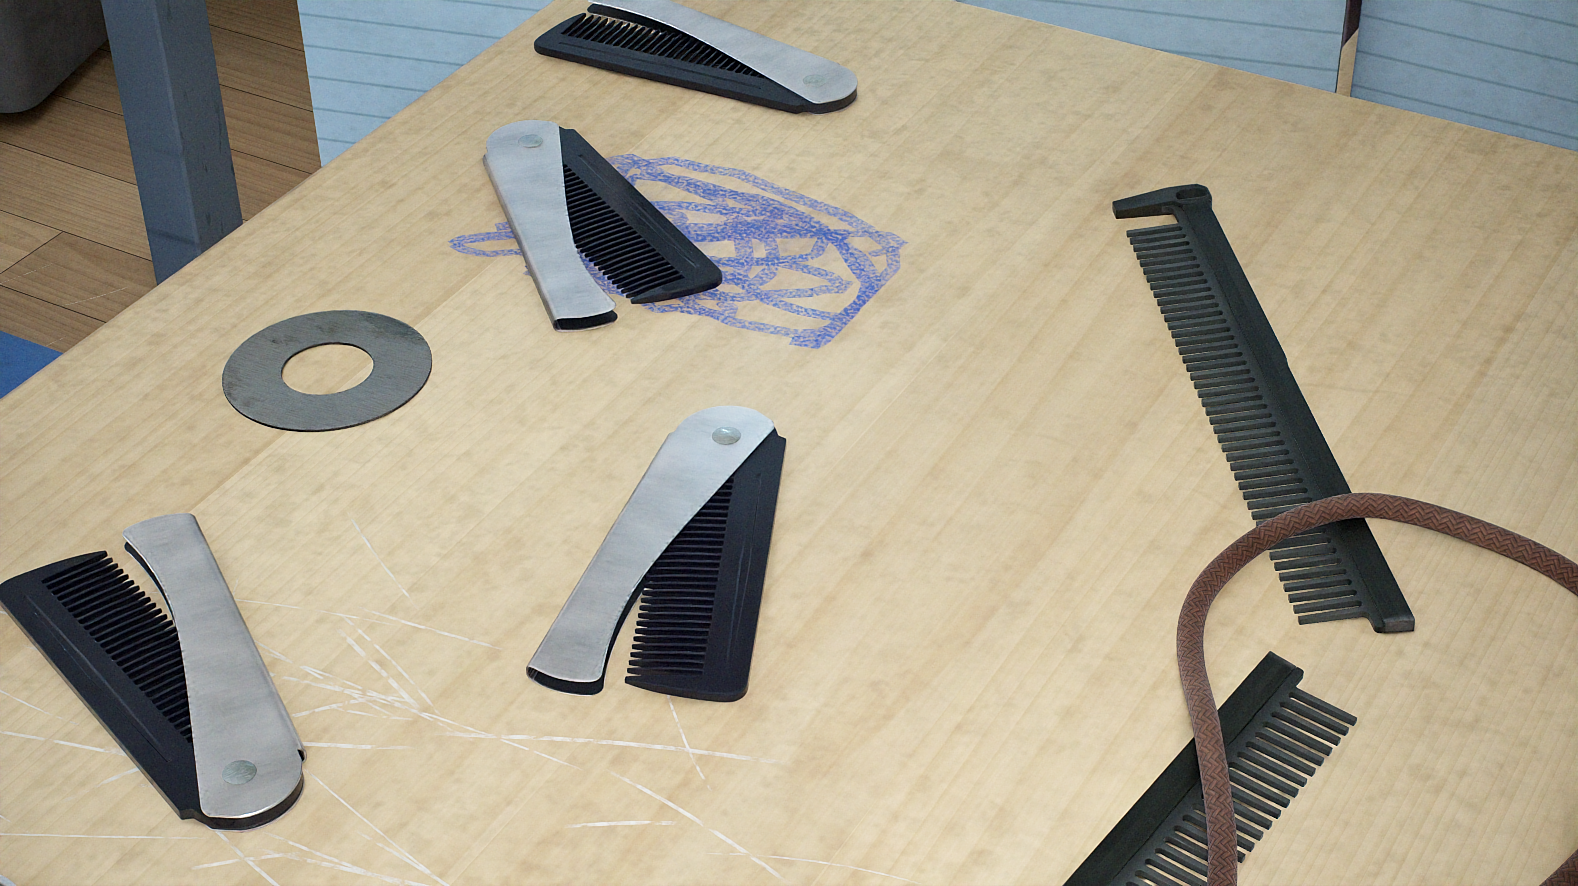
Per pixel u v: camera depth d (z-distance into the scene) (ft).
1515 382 2.001
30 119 7.181
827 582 1.819
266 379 2.027
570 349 2.059
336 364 2.048
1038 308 2.096
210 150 4.296
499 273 2.152
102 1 4.125
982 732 1.692
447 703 1.723
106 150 7.034
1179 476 1.911
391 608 1.804
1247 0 2.821
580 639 1.748
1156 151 2.296
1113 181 2.255
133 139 4.273
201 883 1.594
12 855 1.616
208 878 1.597
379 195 2.257
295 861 1.608
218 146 4.311
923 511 1.883
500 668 1.751
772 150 2.309
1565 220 2.191
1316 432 1.931
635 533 1.840
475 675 1.746
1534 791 1.639
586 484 1.915
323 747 1.691
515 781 1.662
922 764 1.669
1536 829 1.612
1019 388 2.006
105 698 1.711
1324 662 1.742
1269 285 2.117
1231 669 1.738
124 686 1.721
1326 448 1.915
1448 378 2.007
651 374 2.029
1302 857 1.596
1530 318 2.072
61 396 2.018
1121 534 1.857
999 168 2.276
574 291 2.096
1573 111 2.763
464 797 1.651
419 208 2.238
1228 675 1.733
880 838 1.615
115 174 6.929
